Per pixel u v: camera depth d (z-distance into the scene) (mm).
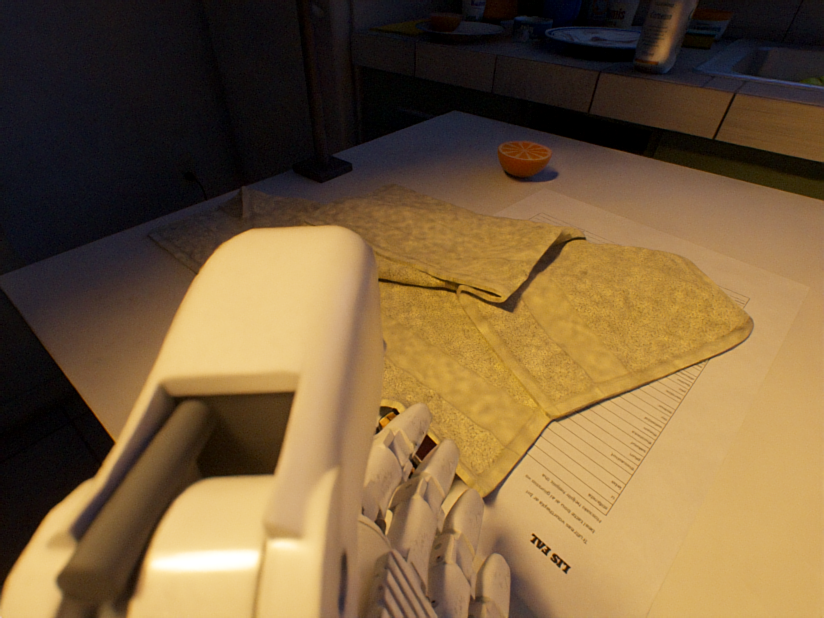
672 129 685
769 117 604
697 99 646
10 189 1187
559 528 233
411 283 387
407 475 132
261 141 1407
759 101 602
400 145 686
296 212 484
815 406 300
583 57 798
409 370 313
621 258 393
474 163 634
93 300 374
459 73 873
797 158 631
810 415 294
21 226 1240
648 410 294
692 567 219
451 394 296
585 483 253
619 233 482
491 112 906
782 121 597
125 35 1240
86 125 1258
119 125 1322
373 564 66
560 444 273
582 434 279
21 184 1200
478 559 220
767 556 224
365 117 1144
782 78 936
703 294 352
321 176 562
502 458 260
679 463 264
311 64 506
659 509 242
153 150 1427
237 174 1701
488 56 818
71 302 371
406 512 125
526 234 431
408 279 383
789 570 219
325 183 569
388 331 344
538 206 529
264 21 1123
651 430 282
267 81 1236
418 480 143
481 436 271
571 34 915
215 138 1572
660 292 356
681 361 325
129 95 1310
